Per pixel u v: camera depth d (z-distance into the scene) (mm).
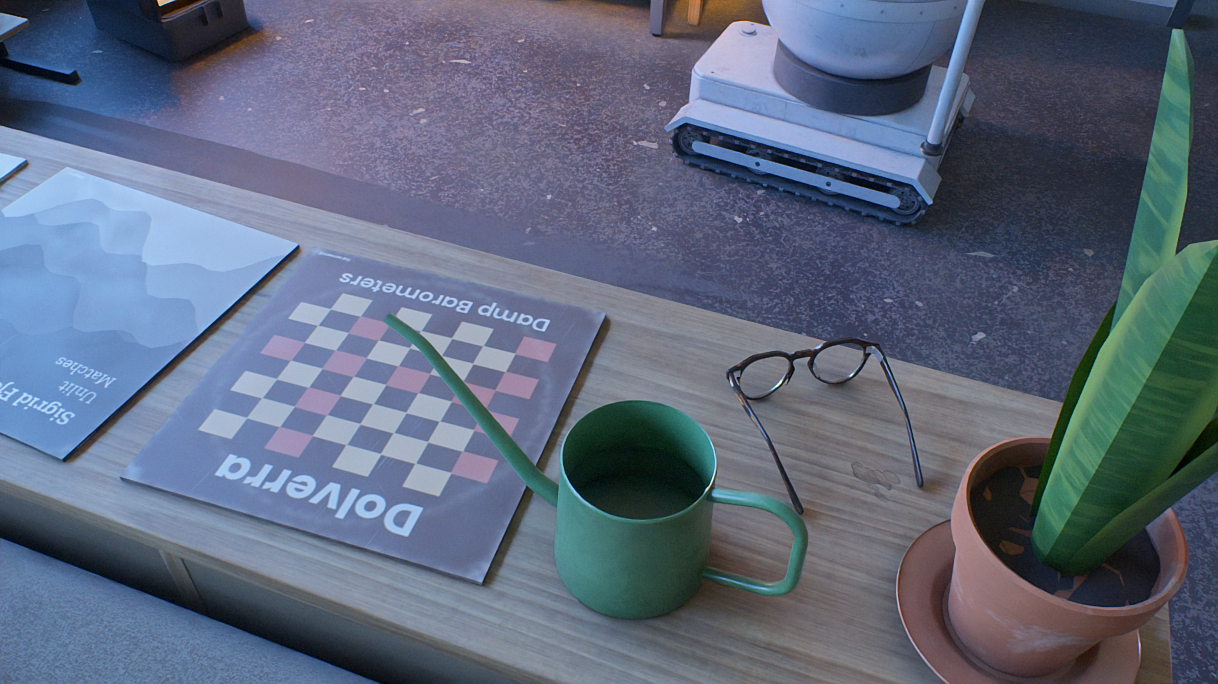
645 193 2446
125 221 1031
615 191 2449
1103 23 3200
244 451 814
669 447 748
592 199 2422
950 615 714
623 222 2358
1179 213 444
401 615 715
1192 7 3305
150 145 2537
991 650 675
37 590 748
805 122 2410
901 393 890
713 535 773
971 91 2628
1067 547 606
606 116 2702
